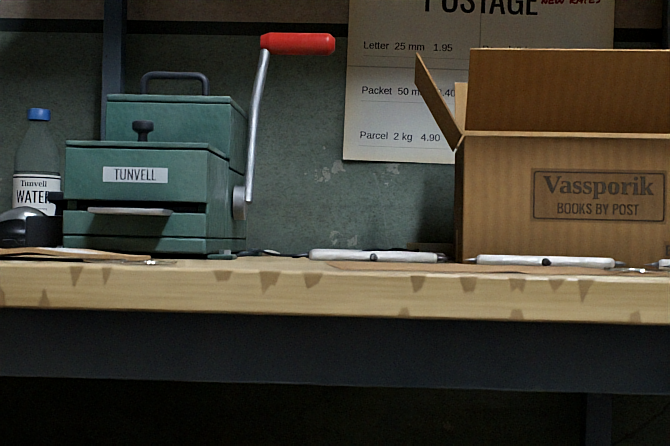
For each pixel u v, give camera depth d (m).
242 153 1.372
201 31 1.624
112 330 0.838
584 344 0.824
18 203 1.491
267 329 0.834
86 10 1.631
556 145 1.169
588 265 1.134
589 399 1.500
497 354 0.827
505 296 0.783
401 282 0.786
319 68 1.616
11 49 1.634
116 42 1.573
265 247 1.613
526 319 0.782
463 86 1.458
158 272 0.793
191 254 1.114
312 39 1.356
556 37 1.600
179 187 1.086
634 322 0.779
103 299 0.794
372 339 0.831
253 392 1.608
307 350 0.832
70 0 1.633
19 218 1.270
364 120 1.608
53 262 0.856
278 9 1.620
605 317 0.780
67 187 1.090
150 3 1.628
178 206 1.101
